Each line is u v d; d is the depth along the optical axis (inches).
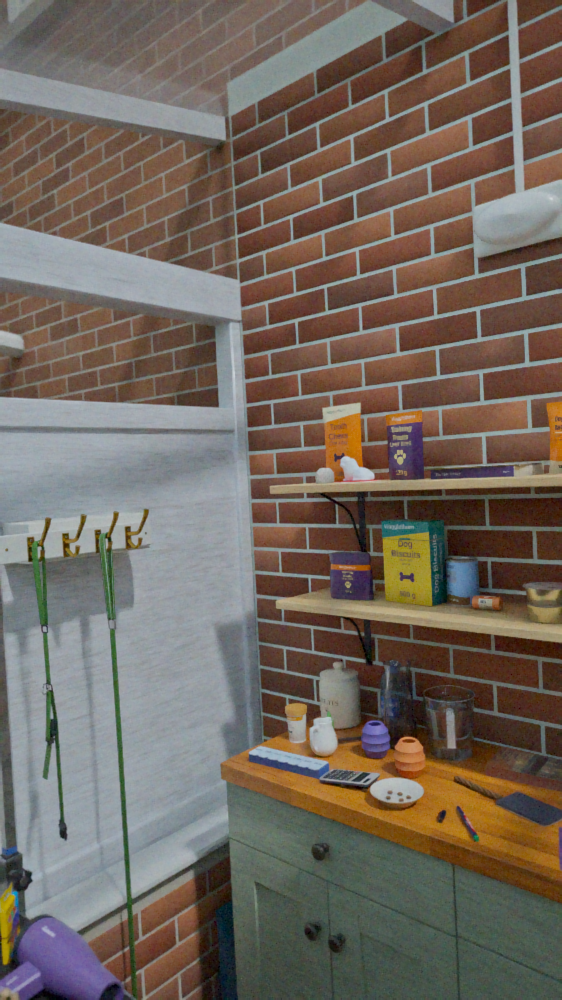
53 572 67.65
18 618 64.90
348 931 57.36
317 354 78.54
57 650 67.79
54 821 67.16
